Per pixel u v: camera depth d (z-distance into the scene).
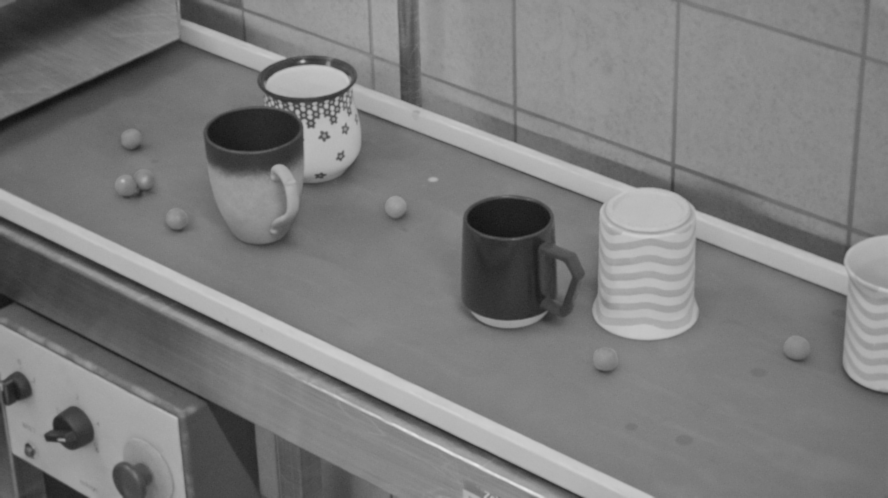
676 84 2.099
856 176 1.996
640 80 2.126
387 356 1.795
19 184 2.066
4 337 2.016
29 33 2.260
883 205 1.989
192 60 2.293
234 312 1.824
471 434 1.679
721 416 1.710
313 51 2.434
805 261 1.872
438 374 1.770
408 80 2.214
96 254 1.929
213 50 2.300
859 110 1.966
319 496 2.543
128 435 1.939
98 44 2.247
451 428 1.693
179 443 1.889
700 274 1.895
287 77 2.069
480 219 1.839
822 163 2.016
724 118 2.074
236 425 1.931
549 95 2.216
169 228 1.987
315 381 1.773
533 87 2.227
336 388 1.764
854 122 1.974
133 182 2.031
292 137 1.952
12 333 2.003
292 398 1.794
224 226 1.988
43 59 2.216
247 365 1.818
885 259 1.747
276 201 1.917
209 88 2.235
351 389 1.762
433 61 2.310
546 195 2.024
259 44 2.492
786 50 1.992
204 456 1.911
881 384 1.721
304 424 1.797
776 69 2.008
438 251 1.940
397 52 2.342
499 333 1.821
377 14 2.339
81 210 2.020
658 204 1.804
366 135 2.136
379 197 2.028
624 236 1.769
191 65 2.283
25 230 1.999
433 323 1.837
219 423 1.912
